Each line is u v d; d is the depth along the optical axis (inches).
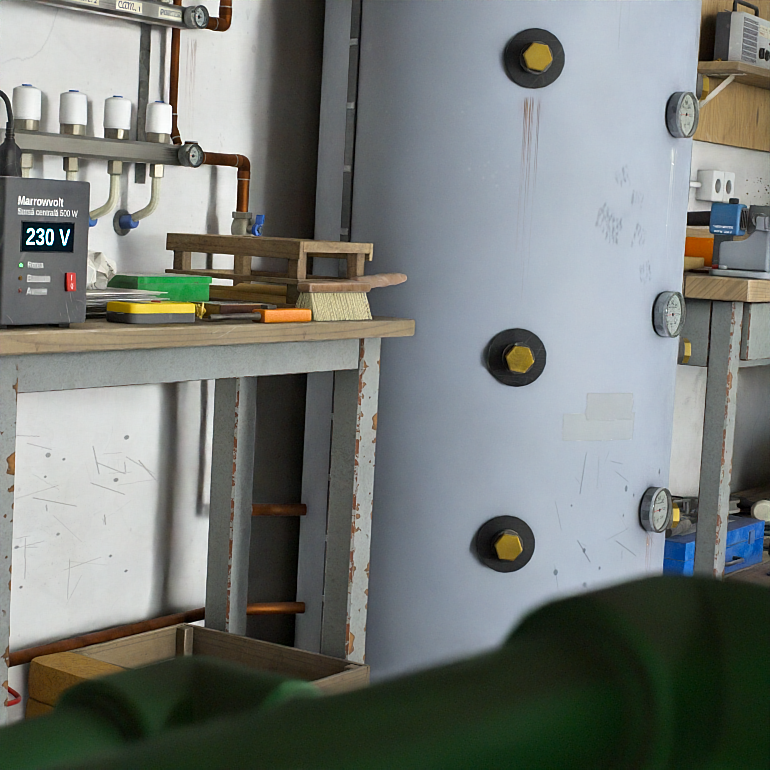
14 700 103.73
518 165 114.59
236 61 124.55
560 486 117.27
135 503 120.23
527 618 9.33
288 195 131.01
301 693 14.96
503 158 114.56
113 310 94.56
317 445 124.46
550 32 113.89
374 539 119.57
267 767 6.93
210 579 118.88
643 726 8.86
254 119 126.84
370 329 108.52
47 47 109.35
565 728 8.41
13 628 111.78
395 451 118.27
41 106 109.41
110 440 117.55
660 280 120.67
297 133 131.19
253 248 109.34
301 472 135.74
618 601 9.16
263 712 7.35
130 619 120.96
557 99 114.38
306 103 131.75
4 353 83.42
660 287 120.76
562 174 115.00
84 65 112.16
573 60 114.37
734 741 9.31
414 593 118.29
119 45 114.61
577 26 114.20
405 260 117.06
